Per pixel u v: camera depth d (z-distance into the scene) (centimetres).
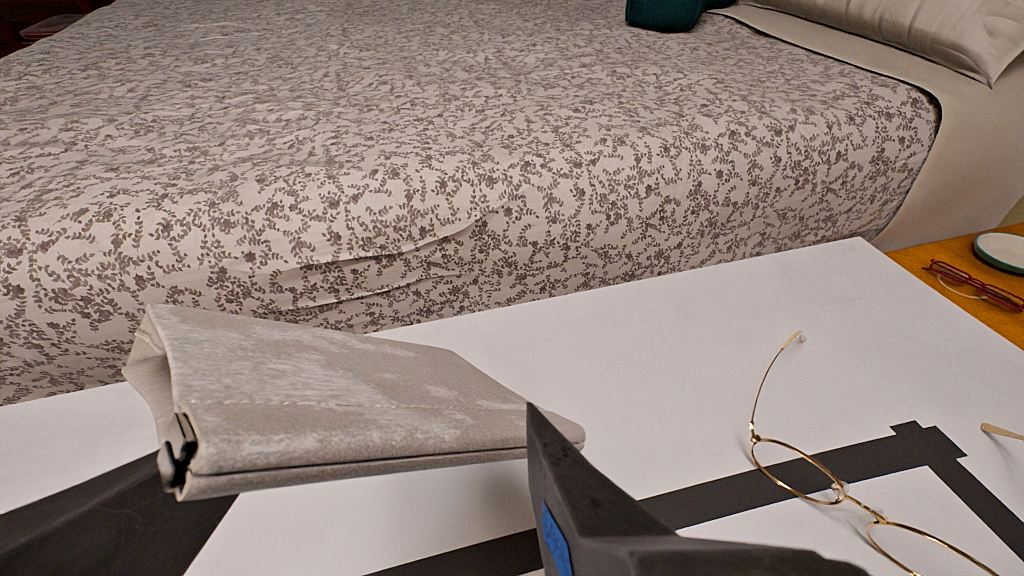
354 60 87.7
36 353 50.1
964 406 32.2
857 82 71.9
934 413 31.8
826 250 45.1
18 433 32.0
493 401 15.0
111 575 7.9
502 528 26.6
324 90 76.4
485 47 91.6
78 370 53.6
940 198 75.1
